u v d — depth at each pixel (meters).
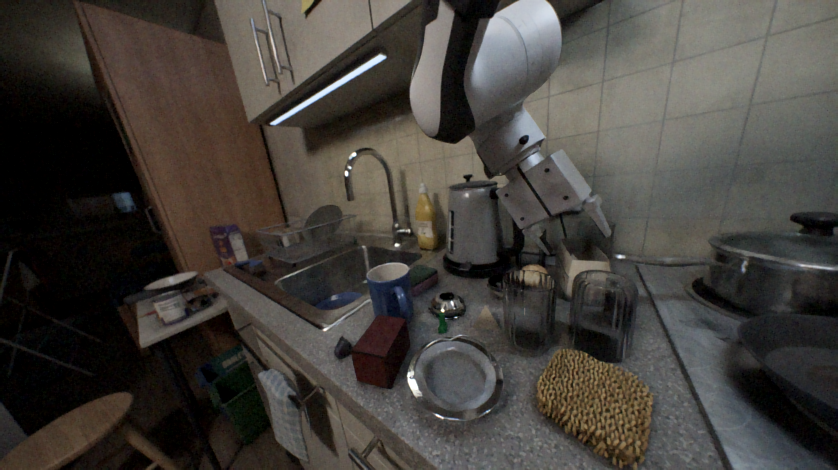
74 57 1.894
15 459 0.710
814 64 0.339
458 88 0.210
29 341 1.843
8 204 2.961
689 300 0.359
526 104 0.571
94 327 2.416
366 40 0.480
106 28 0.989
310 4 0.521
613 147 0.496
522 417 0.230
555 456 0.197
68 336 2.010
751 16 0.358
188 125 1.212
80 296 3.449
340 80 0.617
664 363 0.267
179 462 1.045
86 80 2.232
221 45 1.298
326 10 0.507
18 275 2.670
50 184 3.186
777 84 0.361
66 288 3.360
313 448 0.639
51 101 2.536
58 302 3.171
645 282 0.421
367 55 0.531
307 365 0.351
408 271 0.389
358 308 0.463
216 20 1.488
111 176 3.594
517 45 0.221
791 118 0.361
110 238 3.647
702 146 0.422
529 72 0.237
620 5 0.436
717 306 0.332
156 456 0.883
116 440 1.184
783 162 0.376
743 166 0.401
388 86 0.731
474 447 0.211
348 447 0.445
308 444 0.667
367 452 0.310
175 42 1.155
